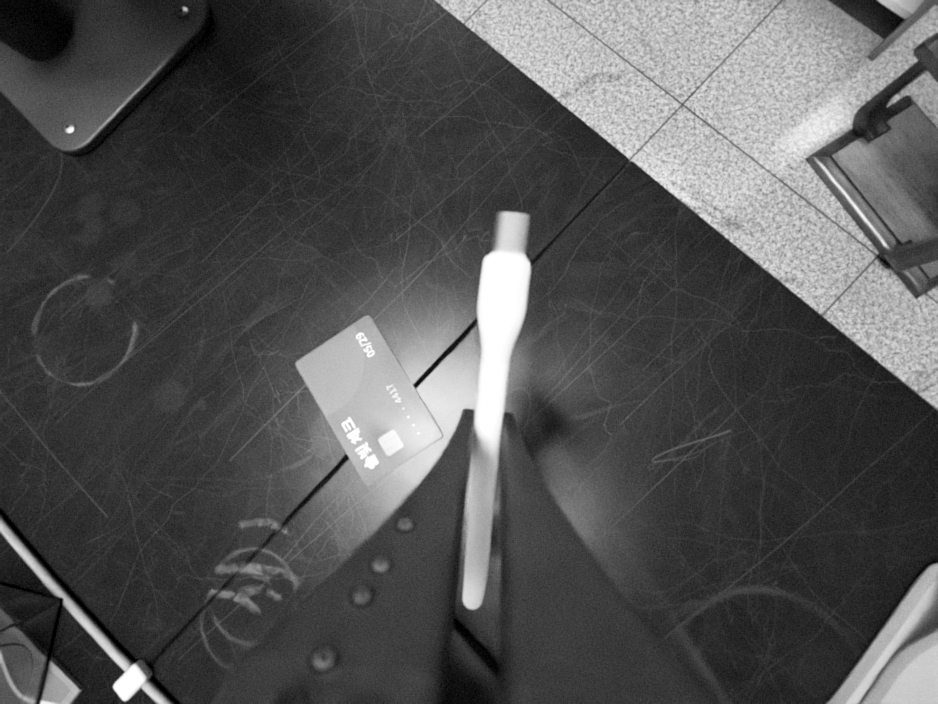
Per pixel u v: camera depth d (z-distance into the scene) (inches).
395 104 11.13
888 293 42.93
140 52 11.64
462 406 10.21
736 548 9.39
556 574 2.95
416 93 11.11
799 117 45.42
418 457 10.19
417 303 10.56
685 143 46.21
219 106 11.58
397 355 10.47
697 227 10.15
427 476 3.92
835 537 9.24
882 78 45.07
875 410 9.42
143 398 10.94
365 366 10.47
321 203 11.04
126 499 10.71
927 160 42.62
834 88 45.40
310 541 10.21
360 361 10.49
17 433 11.15
